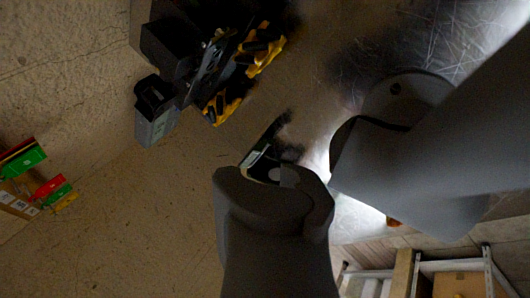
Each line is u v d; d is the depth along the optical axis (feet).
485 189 0.248
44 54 1.040
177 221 2.868
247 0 0.710
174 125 2.595
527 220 3.233
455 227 0.466
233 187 0.518
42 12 0.886
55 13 0.937
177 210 2.921
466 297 3.756
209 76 0.879
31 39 0.932
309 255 0.368
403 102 0.683
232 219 0.465
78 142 1.867
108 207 2.531
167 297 2.472
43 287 1.960
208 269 2.820
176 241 2.767
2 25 0.793
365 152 0.514
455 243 4.327
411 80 0.679
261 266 0.337
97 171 2.617
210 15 0.750
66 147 1.769
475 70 0.209
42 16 0.899
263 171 1.310
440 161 0.274
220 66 0.909
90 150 2.138
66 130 1.619
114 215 2.532
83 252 2.241
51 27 0.970
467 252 4.292
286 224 0.404
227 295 0.325
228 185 0.528
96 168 2.542
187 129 3.440
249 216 0.425
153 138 2.325
